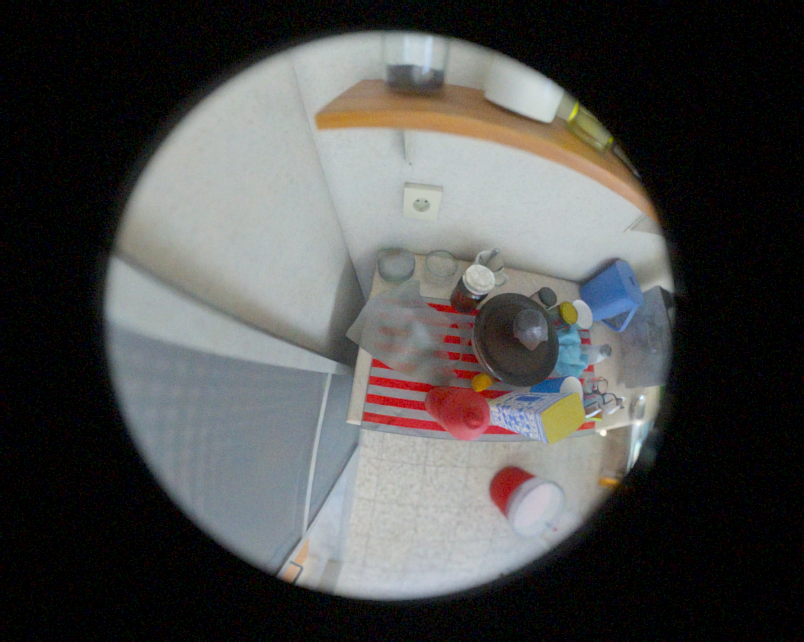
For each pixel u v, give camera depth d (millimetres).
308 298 413
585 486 910
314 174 339
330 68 176
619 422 384
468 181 351
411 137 285
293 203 298
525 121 135
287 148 240
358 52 153
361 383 465
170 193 103
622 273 372
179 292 118
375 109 127
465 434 253
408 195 387
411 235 536
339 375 572
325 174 379
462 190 375
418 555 846
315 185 354
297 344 334
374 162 344
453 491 1023
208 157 127
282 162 241
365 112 128
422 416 434
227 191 167
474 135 134
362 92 157
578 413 244
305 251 370
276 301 301
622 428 1038
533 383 390
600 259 438
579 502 862
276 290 297
